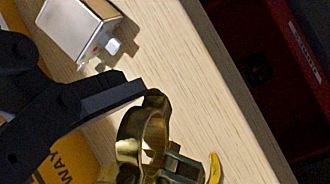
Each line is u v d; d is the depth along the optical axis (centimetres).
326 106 83.5
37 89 11.9
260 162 30.8
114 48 31.3
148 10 31.0
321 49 98.7
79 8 30.0
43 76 12.3
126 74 33.5
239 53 107.0
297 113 105.1
